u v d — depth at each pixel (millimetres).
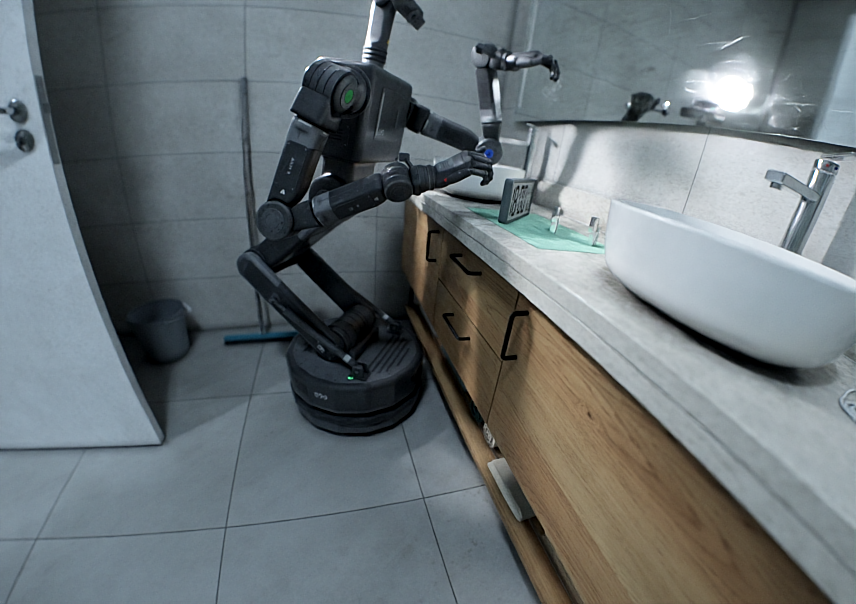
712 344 381
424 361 1667
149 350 1296
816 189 404
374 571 806
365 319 1256
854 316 244
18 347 672
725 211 636
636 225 406
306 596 720
